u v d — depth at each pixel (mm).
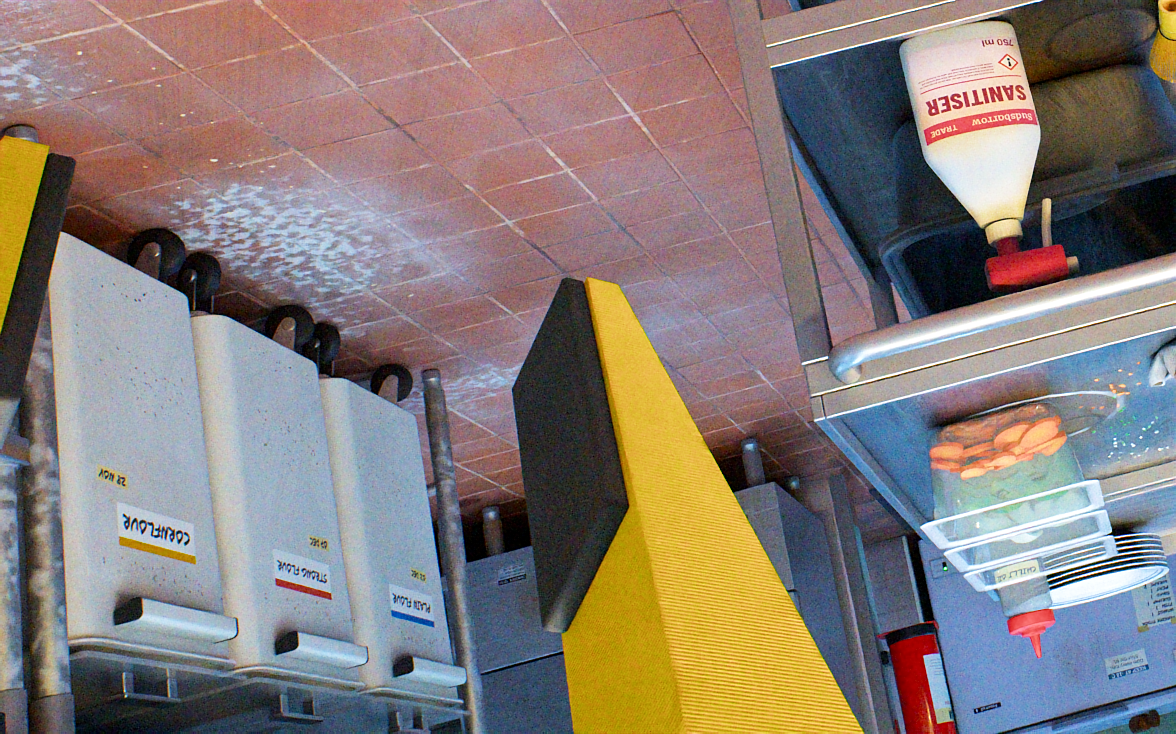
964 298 2302
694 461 146
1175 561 6867
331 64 2614
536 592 4880
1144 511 2661
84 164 2704
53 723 2281
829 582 5445
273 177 2890
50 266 131
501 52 2703
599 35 2725
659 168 3227
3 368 120
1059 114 1934
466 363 3913
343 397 3441
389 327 3607
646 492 139
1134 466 2280
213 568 2776
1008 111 1757
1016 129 1753
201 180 2840
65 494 2470
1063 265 1724
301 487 3147
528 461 156
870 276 2353
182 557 2694
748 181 3382
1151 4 1857
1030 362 1619
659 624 127
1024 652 6780
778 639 131
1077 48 1912
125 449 2621
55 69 2449
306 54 2568
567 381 153
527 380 163
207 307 3069
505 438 4485
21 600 2413
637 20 2712
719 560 136
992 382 1728
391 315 3552
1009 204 1740
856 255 2266
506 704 4789
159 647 2571
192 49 2484
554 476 149
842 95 1873
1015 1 1735
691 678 123
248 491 2952
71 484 2480
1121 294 1574
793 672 129
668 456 145
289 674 2922
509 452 4605
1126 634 6787
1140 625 6795
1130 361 1786
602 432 145
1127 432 2085
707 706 122
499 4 2571
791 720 124
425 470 4563
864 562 5766
